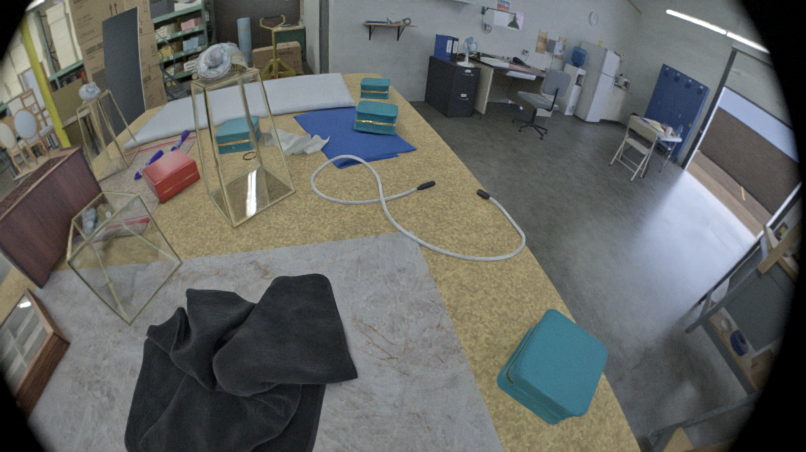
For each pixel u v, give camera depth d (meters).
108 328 0.219
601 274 1.473
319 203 0.441
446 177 0.519
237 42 6.070
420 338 0.282
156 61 2.815
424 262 0.363
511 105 3.990
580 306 1.296
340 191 0.467
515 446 0.185
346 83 0.983
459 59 3.306
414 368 0.256
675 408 0.683
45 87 1.113
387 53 2.973
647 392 0.816
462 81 2.887
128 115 2.312
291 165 0.522
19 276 0.205
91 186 0.345
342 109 0.750
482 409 0.219
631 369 0.945
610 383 0.915
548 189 2.180
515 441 0.189
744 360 0.553
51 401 0.110
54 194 0.248
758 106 1.495
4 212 0.142
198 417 0.172
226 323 0.237
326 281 0.328
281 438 0.185
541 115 3.537
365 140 0.605
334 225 0.406
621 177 2.611
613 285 1.399
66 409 0.116
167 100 3.508
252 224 0.395
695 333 1.003
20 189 0.192
